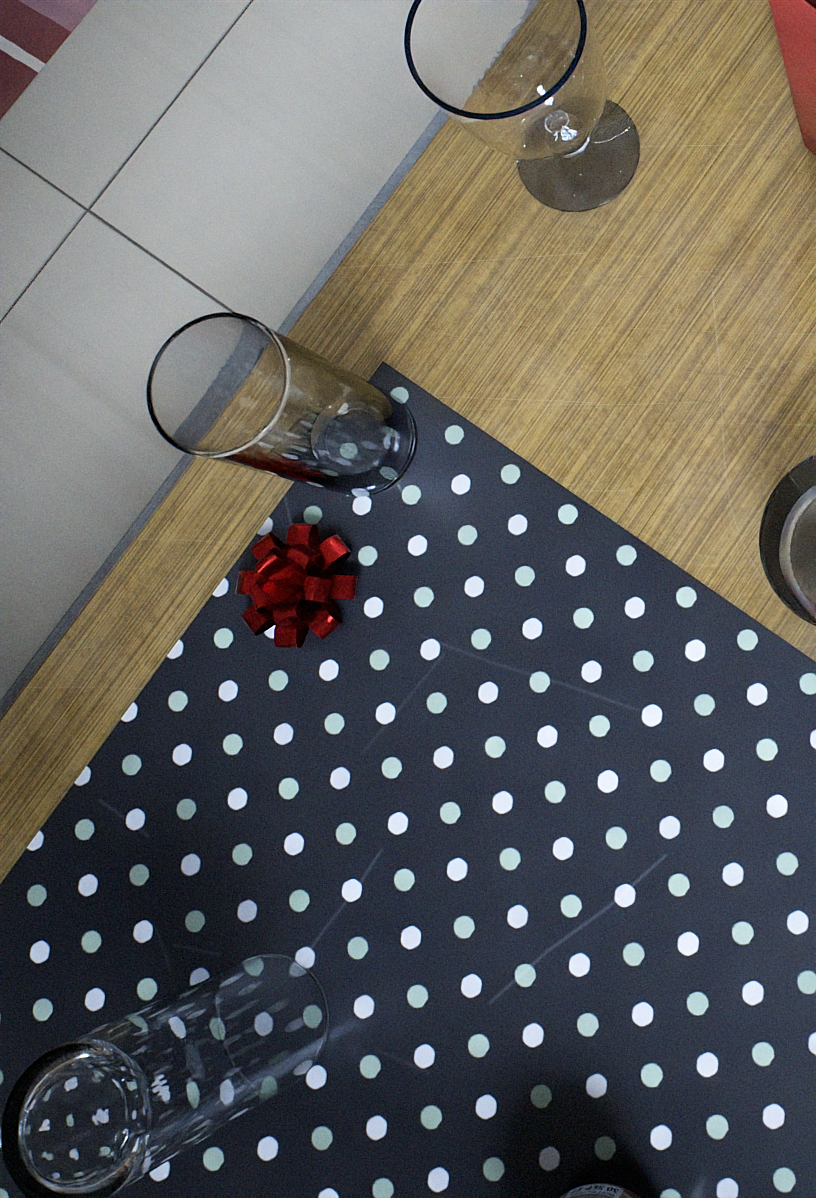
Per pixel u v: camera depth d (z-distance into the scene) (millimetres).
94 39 1685
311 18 1665
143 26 1683
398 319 757
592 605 711
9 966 696
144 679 724
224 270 1601
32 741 722
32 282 1620
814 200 752
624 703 699
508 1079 663
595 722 698
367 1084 668
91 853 705
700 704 695
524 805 692
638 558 715
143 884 699
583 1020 666
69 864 705
